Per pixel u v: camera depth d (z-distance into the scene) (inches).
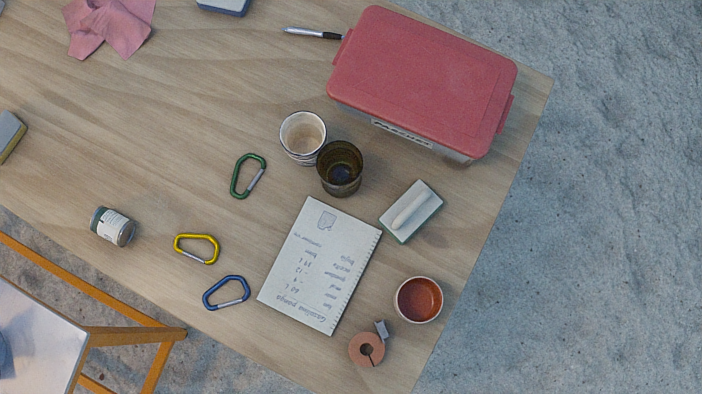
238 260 43.60
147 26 46.79
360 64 41.45
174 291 43.20
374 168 44.83
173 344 67.24
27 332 42.48
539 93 45.86
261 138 45.48
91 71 47.07
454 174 44.63
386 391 41.45
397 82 41.12
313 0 47.87
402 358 41.92
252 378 70.53
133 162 45.31
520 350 70.56
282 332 42.47
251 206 44.42
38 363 41.95
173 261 43.66
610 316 71.06
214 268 43.51
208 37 47.38
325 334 42.39
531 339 70.80
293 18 47.55
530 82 46.06
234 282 43.27
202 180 44.90
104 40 47.64
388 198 44.35
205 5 47.00
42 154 45.65
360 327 42.45
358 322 42.53
